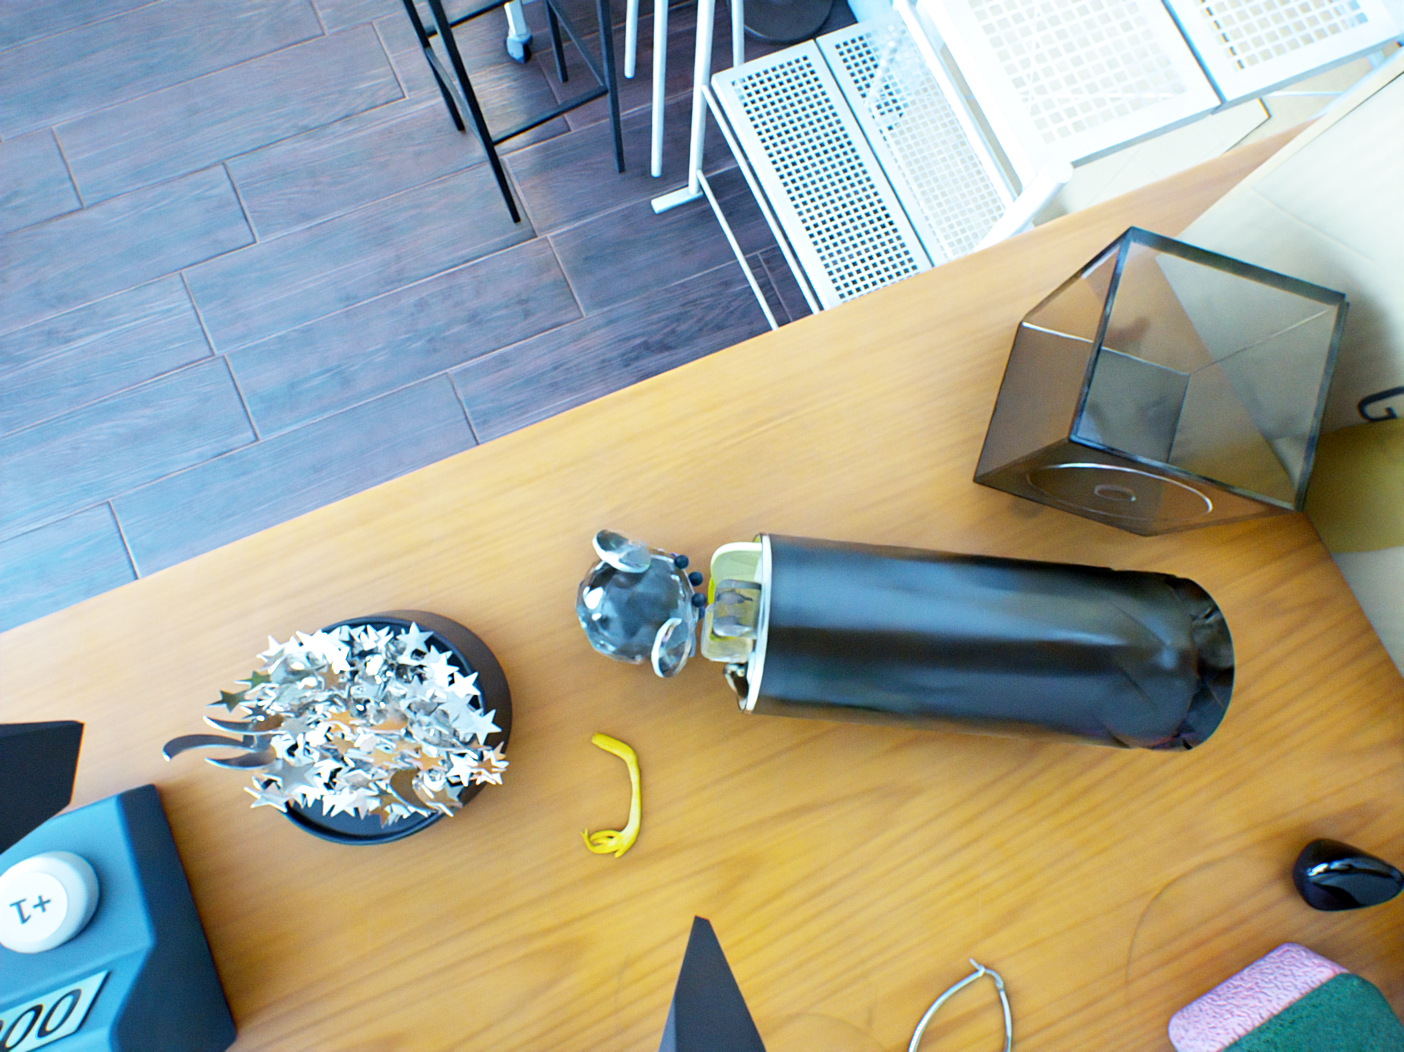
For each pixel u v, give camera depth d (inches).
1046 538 12.09
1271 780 11.73
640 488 11.89
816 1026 10.93
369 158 49.91
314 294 48.46
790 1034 10.89
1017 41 20.44
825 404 12.22
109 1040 8.65
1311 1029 10.04
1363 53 21.29
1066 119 20.18
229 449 46.85
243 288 48.29
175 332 47.70
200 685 11.17
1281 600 12.13
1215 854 11.53
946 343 12.46
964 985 11.02
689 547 11.79
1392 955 11.45
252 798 10.99
